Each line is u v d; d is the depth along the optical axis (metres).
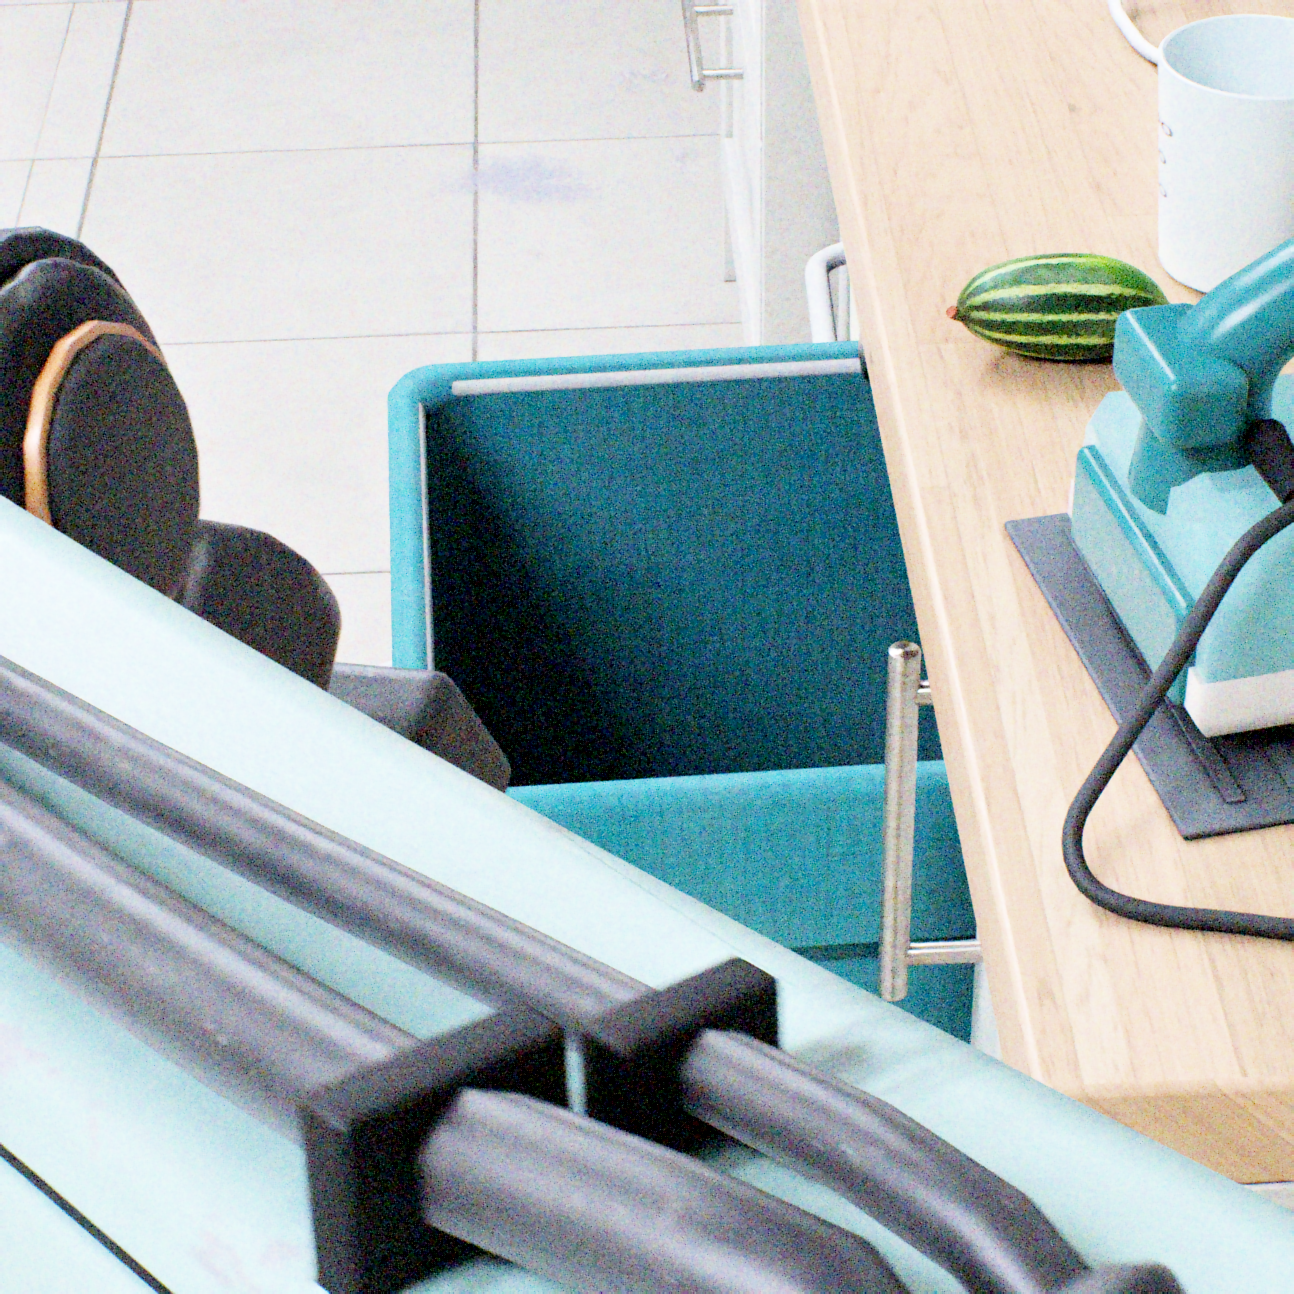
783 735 1.674
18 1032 0.151
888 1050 0.146
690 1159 0.124
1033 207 1.212
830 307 1.797
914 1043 0.147
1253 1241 0.130
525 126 3.342
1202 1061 0.820
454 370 1.532
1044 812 0.906
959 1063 0.145
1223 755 0.922
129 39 3.542
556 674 1.638
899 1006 1.346
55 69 3.481
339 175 3.256
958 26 1.349
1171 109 1.120
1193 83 1.104
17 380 0.281
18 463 0.280
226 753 0.178
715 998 0.138
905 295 1.157
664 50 3.491
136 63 3.490
